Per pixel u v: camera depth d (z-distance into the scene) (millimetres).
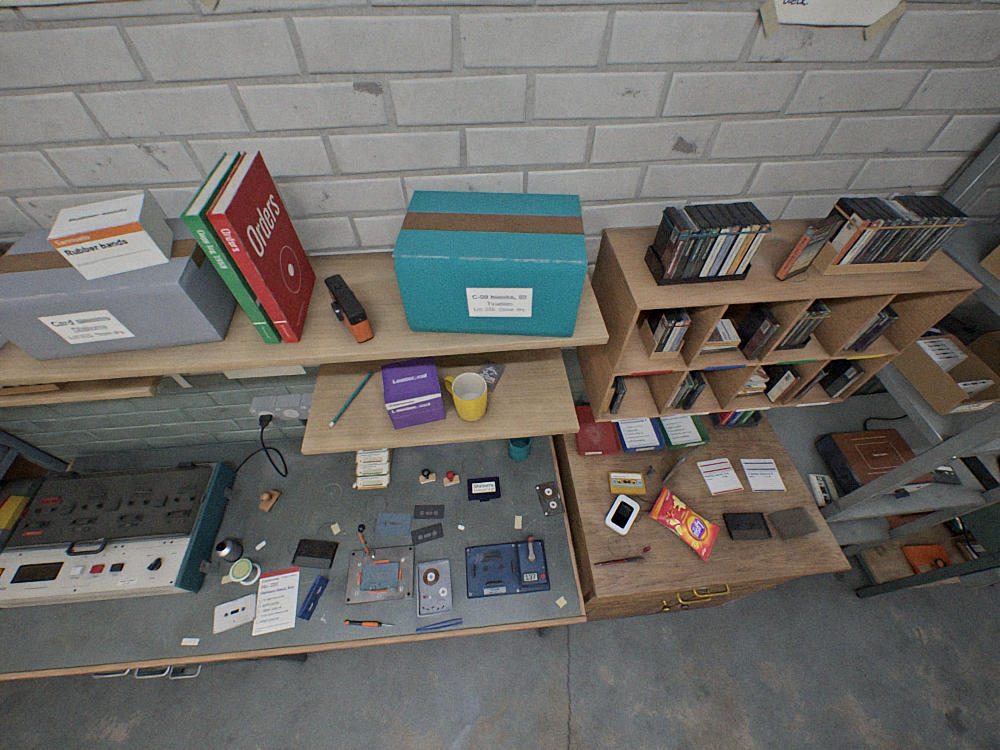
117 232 559
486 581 1102
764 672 1670
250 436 1373
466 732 1556
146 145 649
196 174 692
